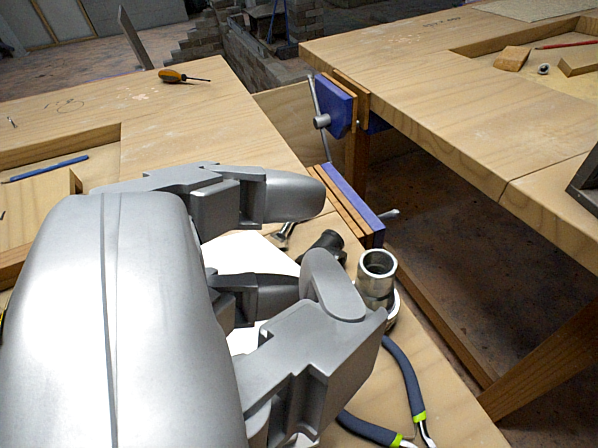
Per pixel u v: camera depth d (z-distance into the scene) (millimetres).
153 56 3978
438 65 765
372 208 1633
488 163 477
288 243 401
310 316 92
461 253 1377
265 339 88
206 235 111
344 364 79
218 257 313
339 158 1751
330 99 758
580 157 466
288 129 1507
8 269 428
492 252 1365
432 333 1139
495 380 856
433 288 1268
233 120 661
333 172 505
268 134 605
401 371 280
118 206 75
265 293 153
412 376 266
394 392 268
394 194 1694
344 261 357
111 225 67
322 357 78
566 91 701
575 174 399
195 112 707
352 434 250
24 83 3694
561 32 950
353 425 245
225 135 618
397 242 1456
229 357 61
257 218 136
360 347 84
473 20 995
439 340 1119
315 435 82
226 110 699
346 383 86
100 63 3981
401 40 920
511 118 561
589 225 374
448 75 718
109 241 63
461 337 947
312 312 94
